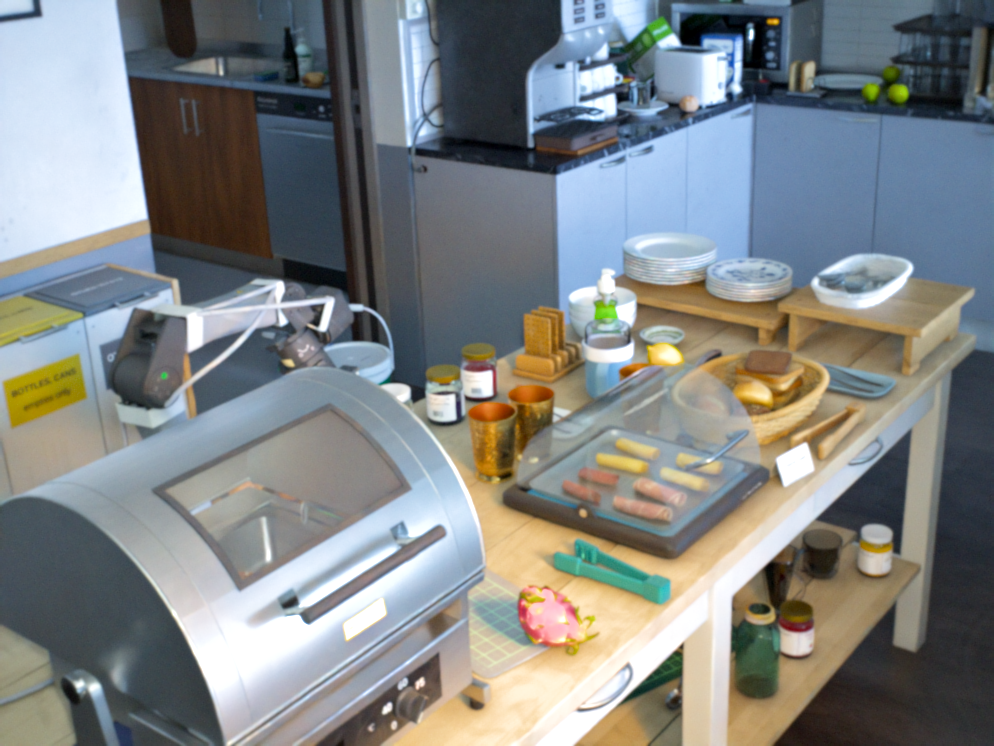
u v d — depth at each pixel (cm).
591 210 421.1
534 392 234.2
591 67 436.5
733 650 267.9
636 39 507.6
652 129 442.3
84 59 329.2
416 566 145.4
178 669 126.2
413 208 442.1
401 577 143.5
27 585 140.3
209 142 585.4
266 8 617.4
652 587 187.0
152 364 170.4
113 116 339.4
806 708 288.0
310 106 538.3
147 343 177.7
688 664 215.6
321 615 128.4
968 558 343.8
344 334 521.3
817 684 256.7
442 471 151.4
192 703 126.7
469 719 164.6
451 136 437.8
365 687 148.1
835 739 277.8
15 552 139.5
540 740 164.7
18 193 322.0
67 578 134.1
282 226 573.5
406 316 460.2
